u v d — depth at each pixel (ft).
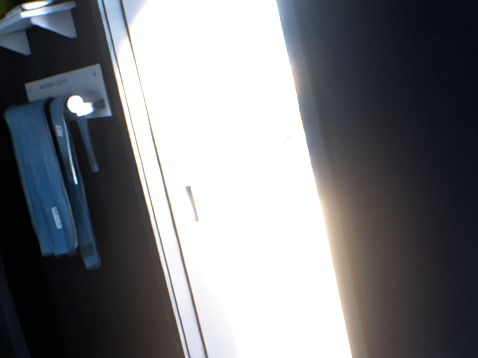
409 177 5.115
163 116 8.340
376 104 5.157
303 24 5.508
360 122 5.341
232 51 14.388
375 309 5.827
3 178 12.871
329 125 5.621
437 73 4.640
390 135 5.140
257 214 9.329
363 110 5.279
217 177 12.155
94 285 10.683
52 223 9.849
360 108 5.297
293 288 9.593
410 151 5.034
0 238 14.143
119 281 9.875
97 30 8.166
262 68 9.436
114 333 10.589
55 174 9.268
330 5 5.218
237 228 9.246
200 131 15.417
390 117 5.088
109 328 10.694
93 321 11.162
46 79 9.892
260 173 10.623
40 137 9.273
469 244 4.858
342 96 5.409
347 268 5.869
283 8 5.550
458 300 5.085
